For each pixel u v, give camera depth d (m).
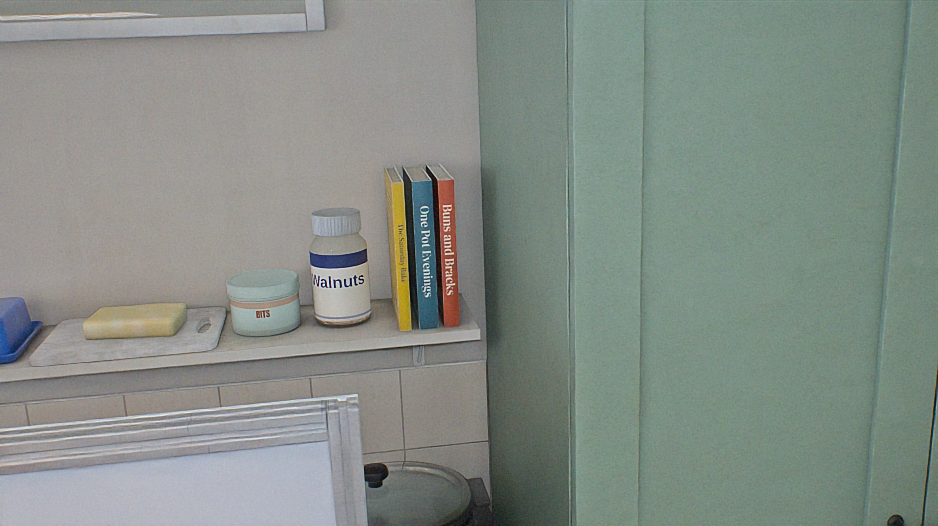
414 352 1.550
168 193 1.420
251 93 1.404
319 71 1.412
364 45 1.414
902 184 0.980
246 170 1.431
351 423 0.824
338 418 0.821
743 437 1.035
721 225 0.966
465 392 1.579
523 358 1.244
